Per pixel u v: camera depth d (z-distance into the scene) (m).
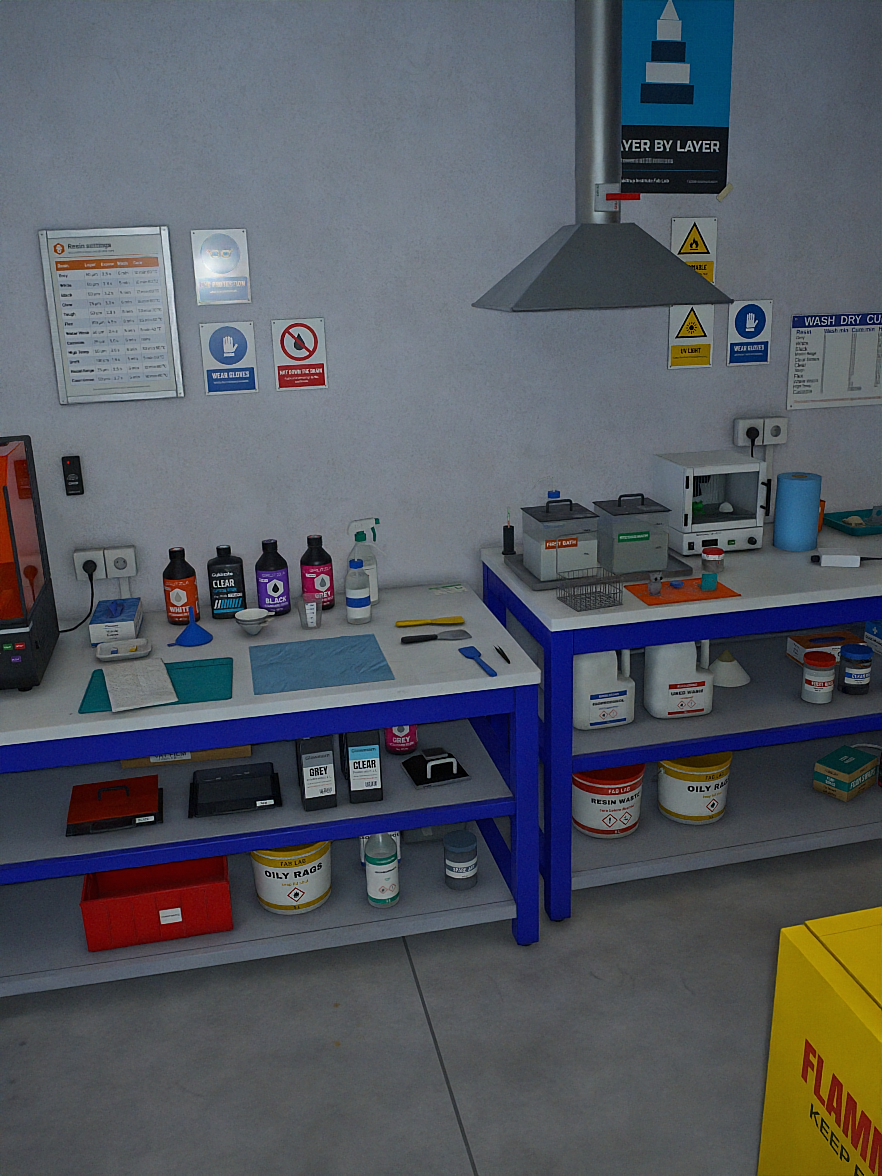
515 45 2.824
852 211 3.171
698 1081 2.256
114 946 2.548
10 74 2.583
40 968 2.488
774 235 3.139
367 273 2.915
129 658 2.660
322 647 2.696
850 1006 1.199
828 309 3.247
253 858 2.668
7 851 2.431
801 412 3.328
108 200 2.717
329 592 2.985
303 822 2.524
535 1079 2.282
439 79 2.808
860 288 3.250
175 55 2.652
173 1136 2.154
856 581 2.759
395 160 2.844
